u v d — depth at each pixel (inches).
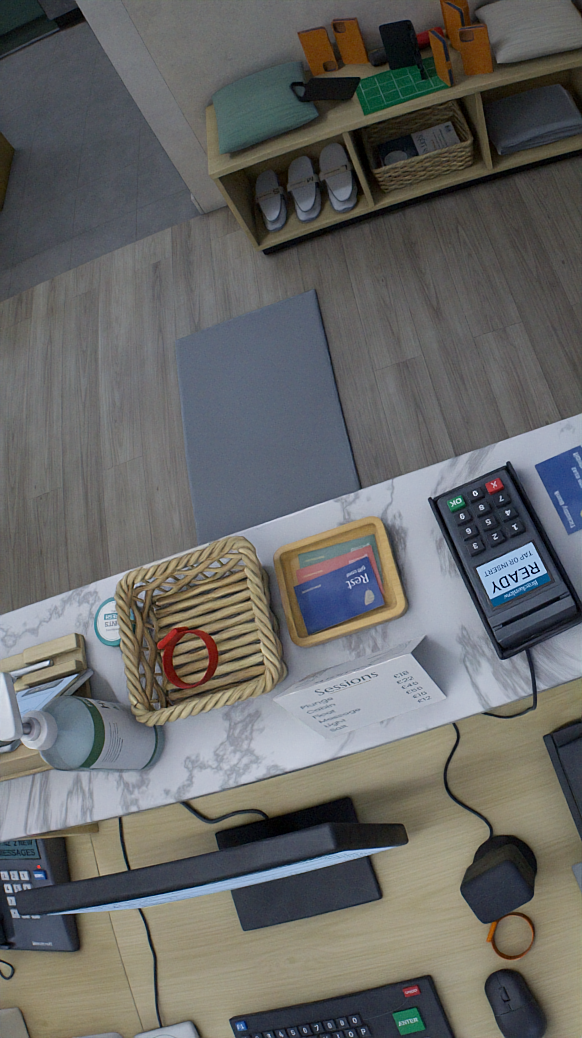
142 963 30.43
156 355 83.04
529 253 87.80
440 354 81.80
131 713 23.54
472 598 26.62
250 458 76.25
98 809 23.58
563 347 81.82
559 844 34.18
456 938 31.98
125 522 73.46
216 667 25.31
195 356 82.15
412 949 31.67
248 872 22.22
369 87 77.47
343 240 89.73
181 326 84.81
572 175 93.46
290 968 30.94
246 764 24.68
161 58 70.34
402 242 89.19
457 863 33.75
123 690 25.79
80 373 82.33
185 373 81.13
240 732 25.21
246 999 29.99
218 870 22.04
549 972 31.17
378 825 27.73
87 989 29.36
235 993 30.10
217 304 86.06
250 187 89.88
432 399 79.32
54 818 23.27
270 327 83.62
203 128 81.26
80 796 23.76
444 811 34.97
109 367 82.55
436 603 27.48
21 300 88.29
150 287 87.86
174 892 23.08
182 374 81.08
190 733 25.13
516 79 78.00
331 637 26.20
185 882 21.77
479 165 90.51
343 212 87.66
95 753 20.54
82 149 101.98
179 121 78.76
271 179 87.96
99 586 27.73
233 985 30.30
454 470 29.88
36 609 27.20
